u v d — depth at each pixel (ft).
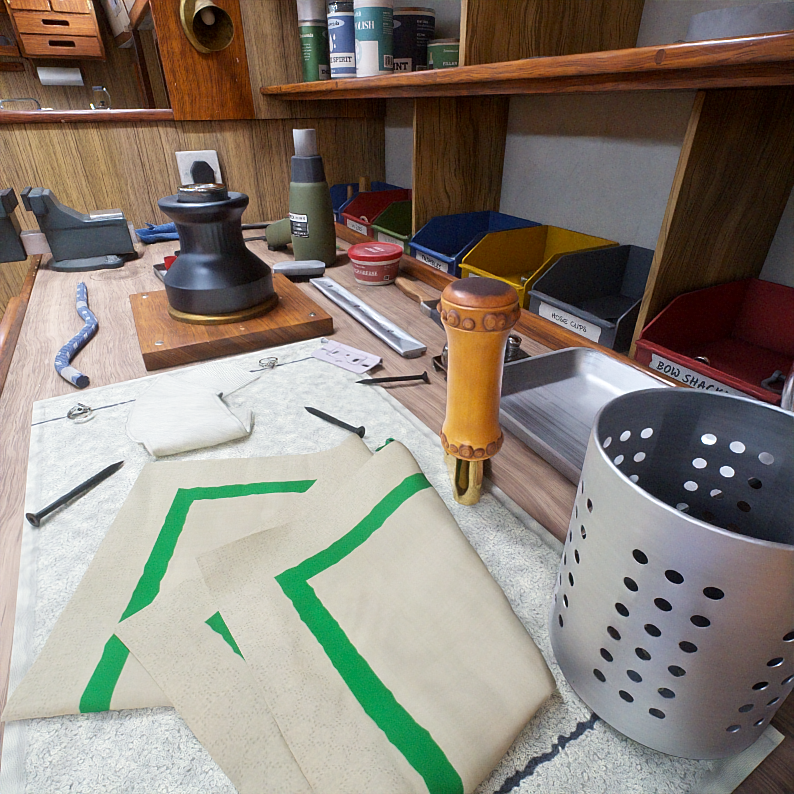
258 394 1.616
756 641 0.562
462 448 1.045
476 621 0.848
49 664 0.832
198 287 1.920
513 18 1.856
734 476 0.796
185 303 1.963
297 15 3.517
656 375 1.544
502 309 0.882
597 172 2.478
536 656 0.791
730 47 0.972
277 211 4.091
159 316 2.066
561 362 1.704
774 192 1.751
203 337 1.876
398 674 0.792
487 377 0.968
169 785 0.693
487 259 2.606
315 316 2.051
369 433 1.419
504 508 1.152
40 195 2.678
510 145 2.955
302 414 1.509
